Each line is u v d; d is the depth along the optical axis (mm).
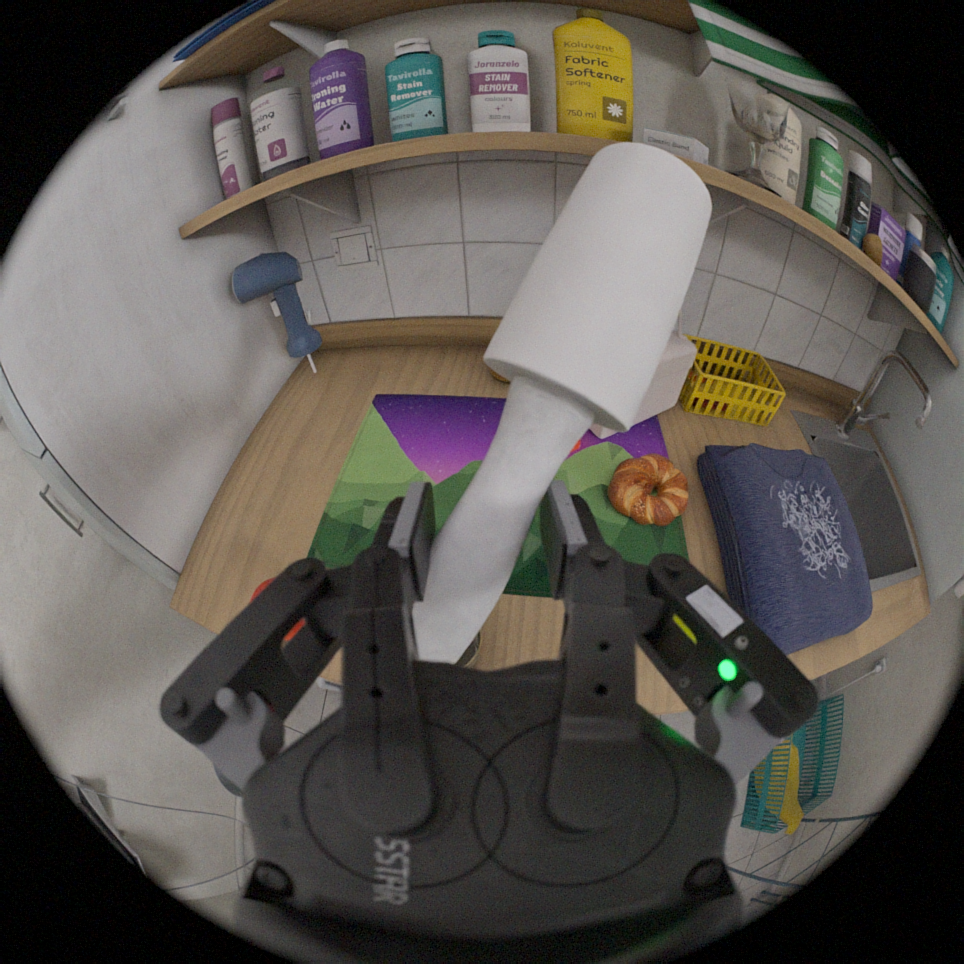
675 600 68
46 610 214
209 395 440
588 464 477
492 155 379
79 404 193
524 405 102
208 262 360
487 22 161
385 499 457
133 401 288
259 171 374
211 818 453
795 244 343
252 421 559
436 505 448
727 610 61
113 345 232
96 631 368
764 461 396
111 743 250
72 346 161
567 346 85
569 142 214
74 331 158
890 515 390
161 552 350
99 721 251
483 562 110
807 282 388
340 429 544
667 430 512
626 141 253
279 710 60
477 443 509
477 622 117
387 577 77
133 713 392
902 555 323
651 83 214
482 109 243
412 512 103
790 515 333
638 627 80
